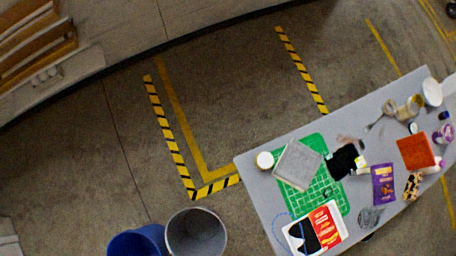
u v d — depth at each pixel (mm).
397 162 1030
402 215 1677
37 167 1703
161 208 1677
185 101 1843
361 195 996
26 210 1620
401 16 2099
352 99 1877
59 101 1826
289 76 1903
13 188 1652
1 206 1608
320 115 1842
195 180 1725
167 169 1736
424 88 1107
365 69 1940
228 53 1933
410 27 2075
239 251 1623
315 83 1896
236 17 1901
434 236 1625
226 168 1746
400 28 2062
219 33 1971
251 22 2001
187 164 1747
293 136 1048
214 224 1658
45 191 1665
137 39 1655
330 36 1996
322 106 1855
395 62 1970
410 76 1131
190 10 1612
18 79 1142
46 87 1402
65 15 963
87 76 1759
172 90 1859
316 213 954
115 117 1807
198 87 1868
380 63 1959
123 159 1743
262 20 2008
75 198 1667
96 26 1345
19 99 1390
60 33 1204
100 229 1625
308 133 1052
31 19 959
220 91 1865
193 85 1871
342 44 1983
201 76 1887
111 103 1830
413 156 952
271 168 1017
